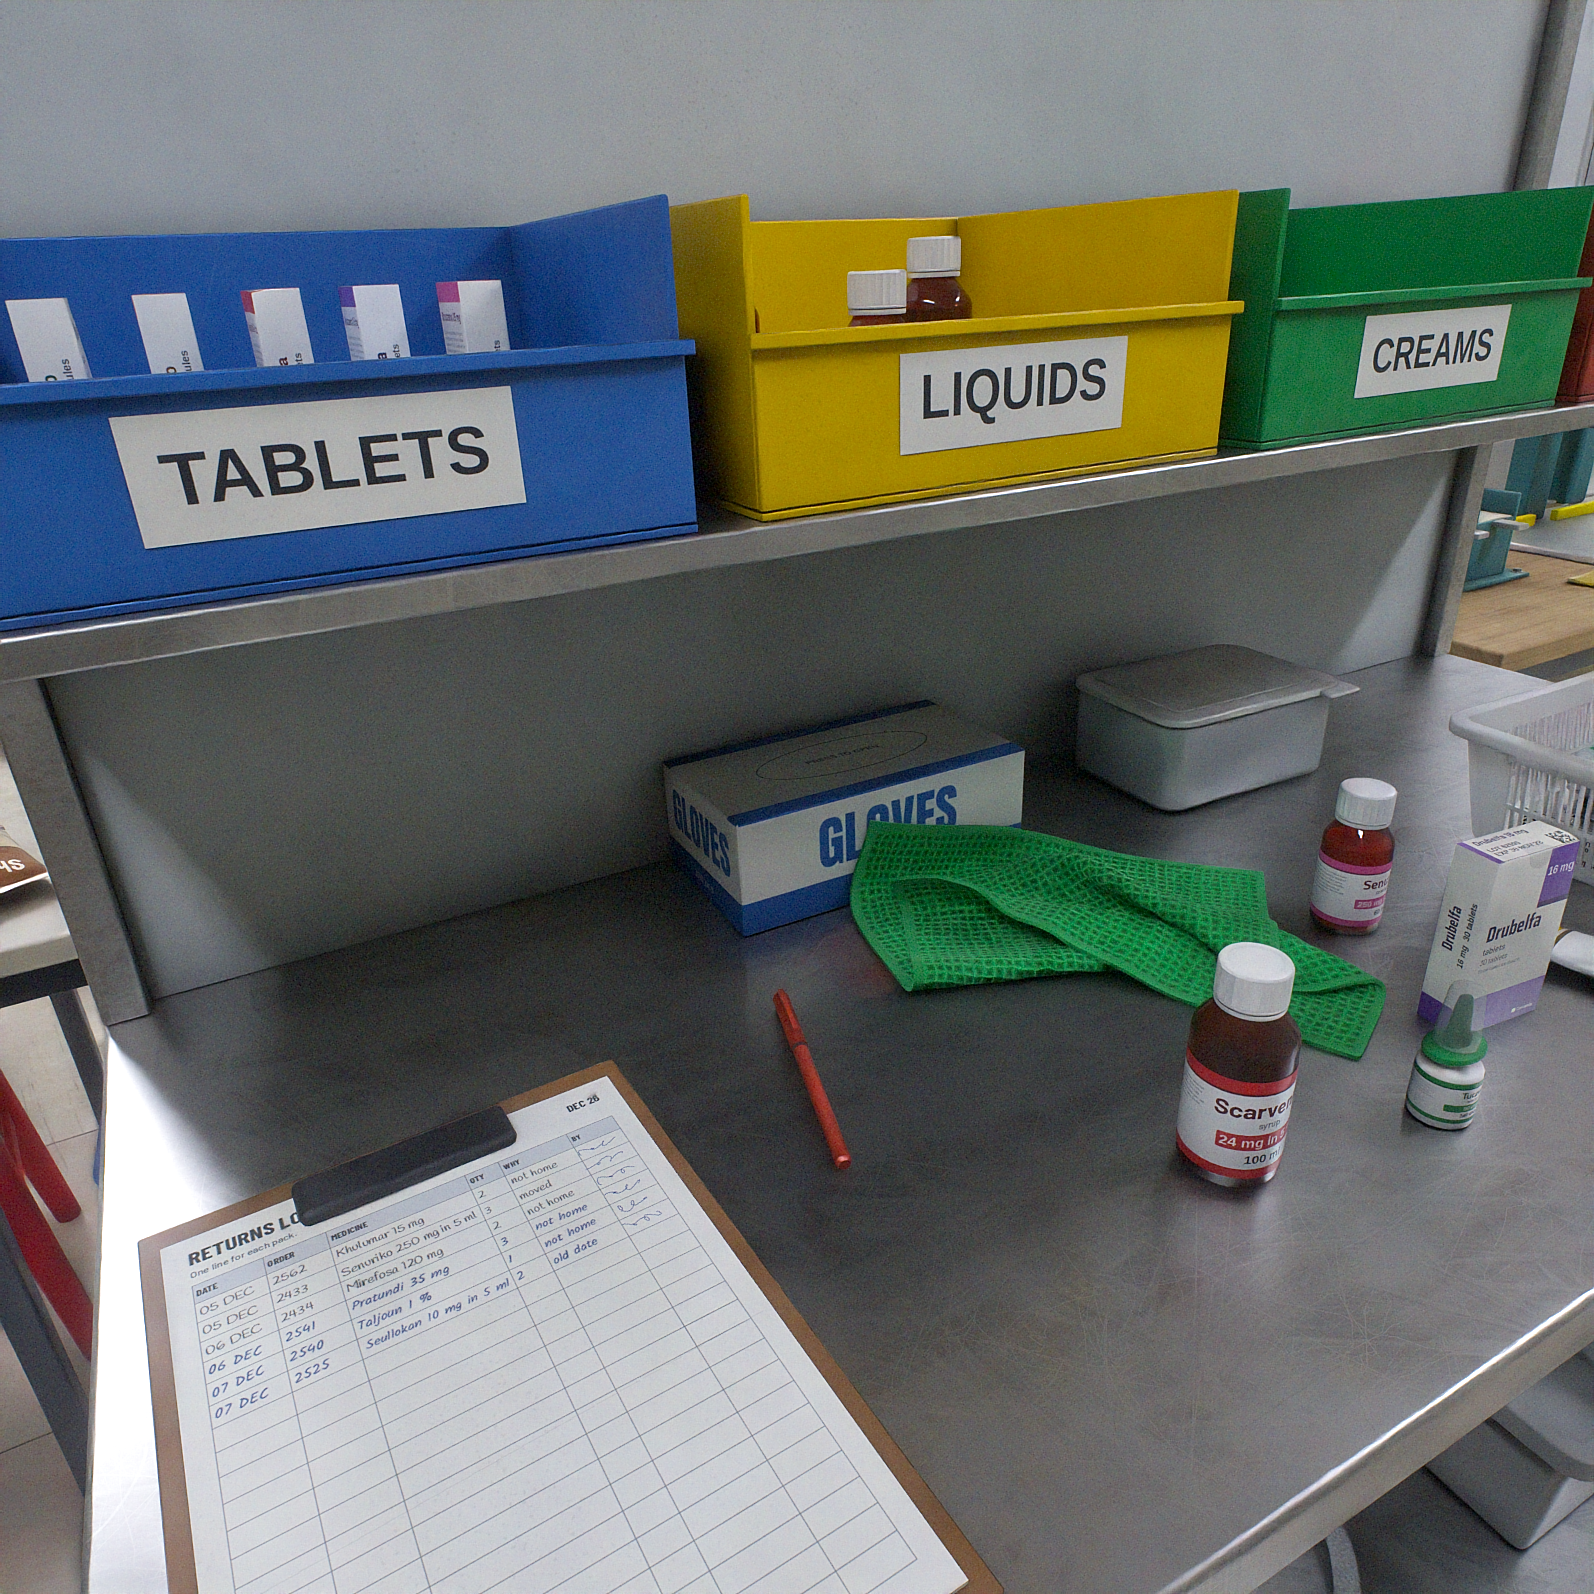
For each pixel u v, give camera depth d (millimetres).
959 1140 542
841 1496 382
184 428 372
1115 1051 598
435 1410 417
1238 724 1007
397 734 691
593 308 510
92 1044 1733
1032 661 914
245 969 698
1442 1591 901
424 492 413
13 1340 1134
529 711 726
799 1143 545
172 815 646
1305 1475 387
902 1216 500
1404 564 1098
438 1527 378
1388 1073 574
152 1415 423
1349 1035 599
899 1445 403
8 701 574
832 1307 458
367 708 676
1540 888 574
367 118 572
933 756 765
